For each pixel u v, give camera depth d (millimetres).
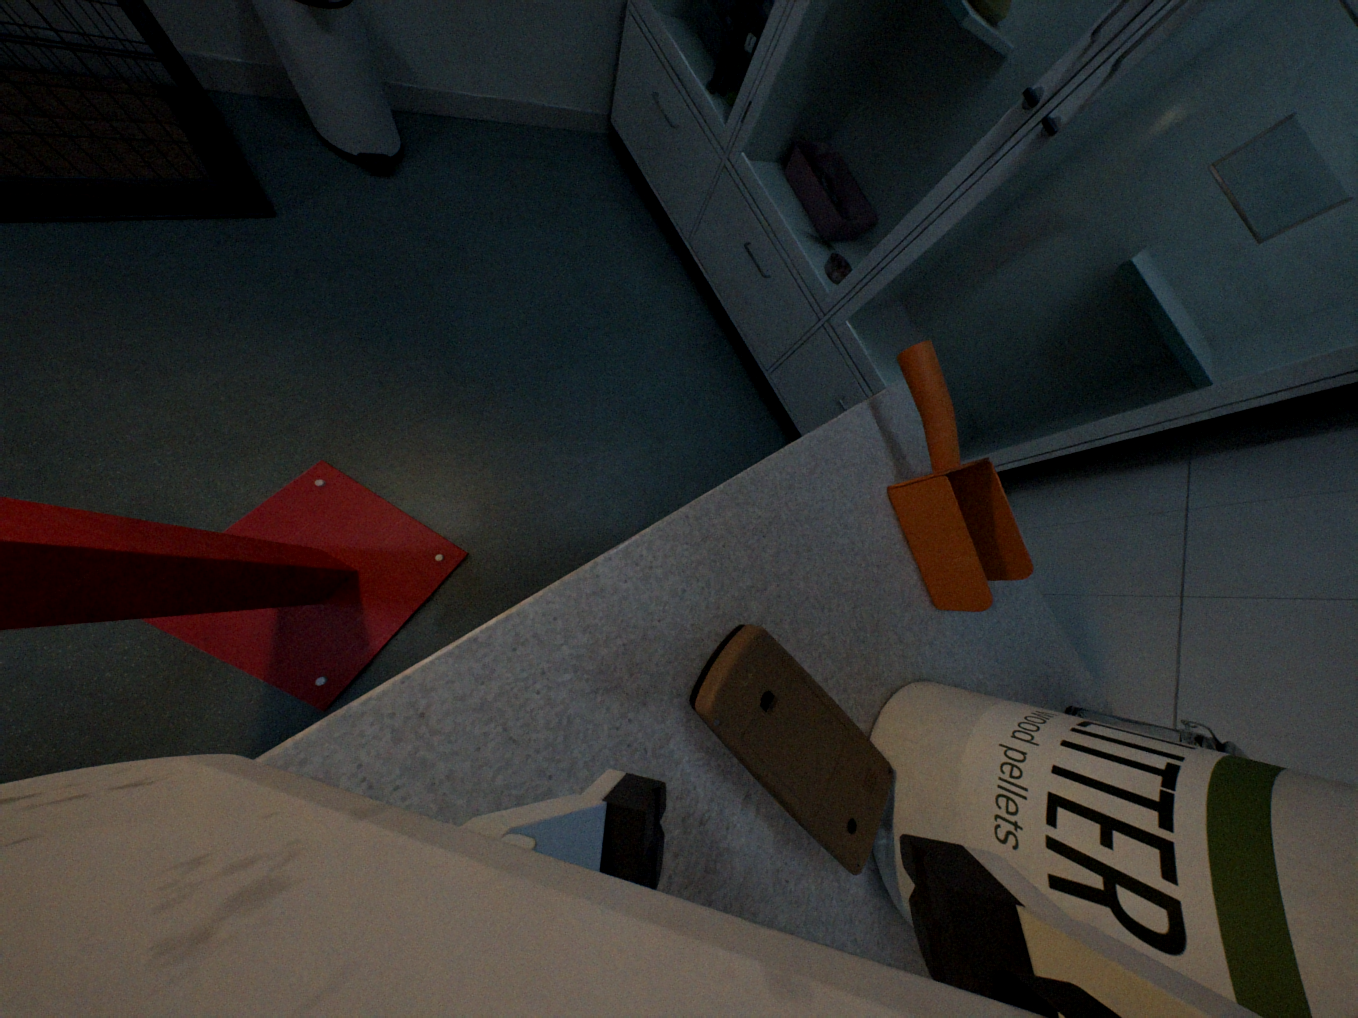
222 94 965
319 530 786
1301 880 106
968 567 275
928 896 51
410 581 828
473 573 897
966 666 301
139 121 829
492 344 1087
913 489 301
